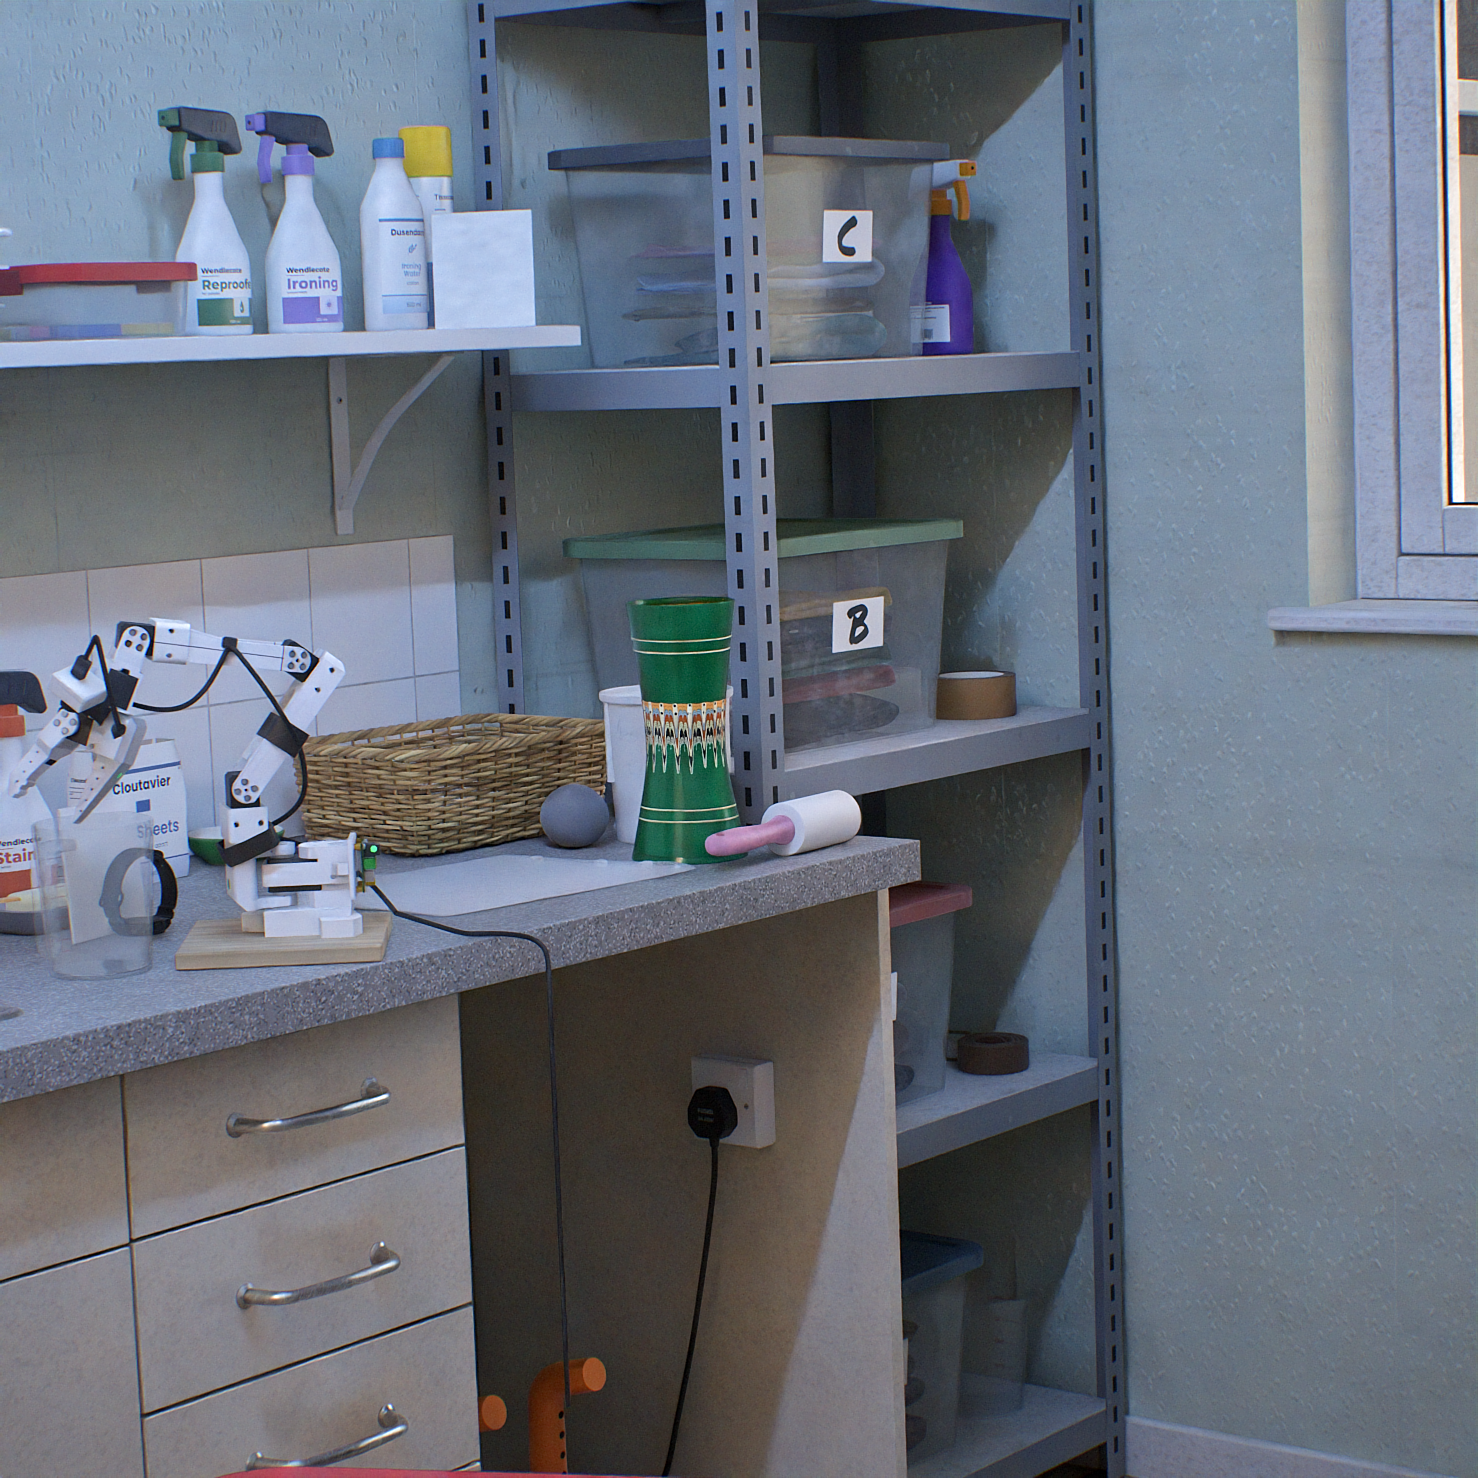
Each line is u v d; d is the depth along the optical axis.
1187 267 3.997
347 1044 2.872
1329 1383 4.047
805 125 4.237
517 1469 3.850
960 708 4.039
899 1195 4.418
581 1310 3.760
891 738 3.883
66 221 3.343
